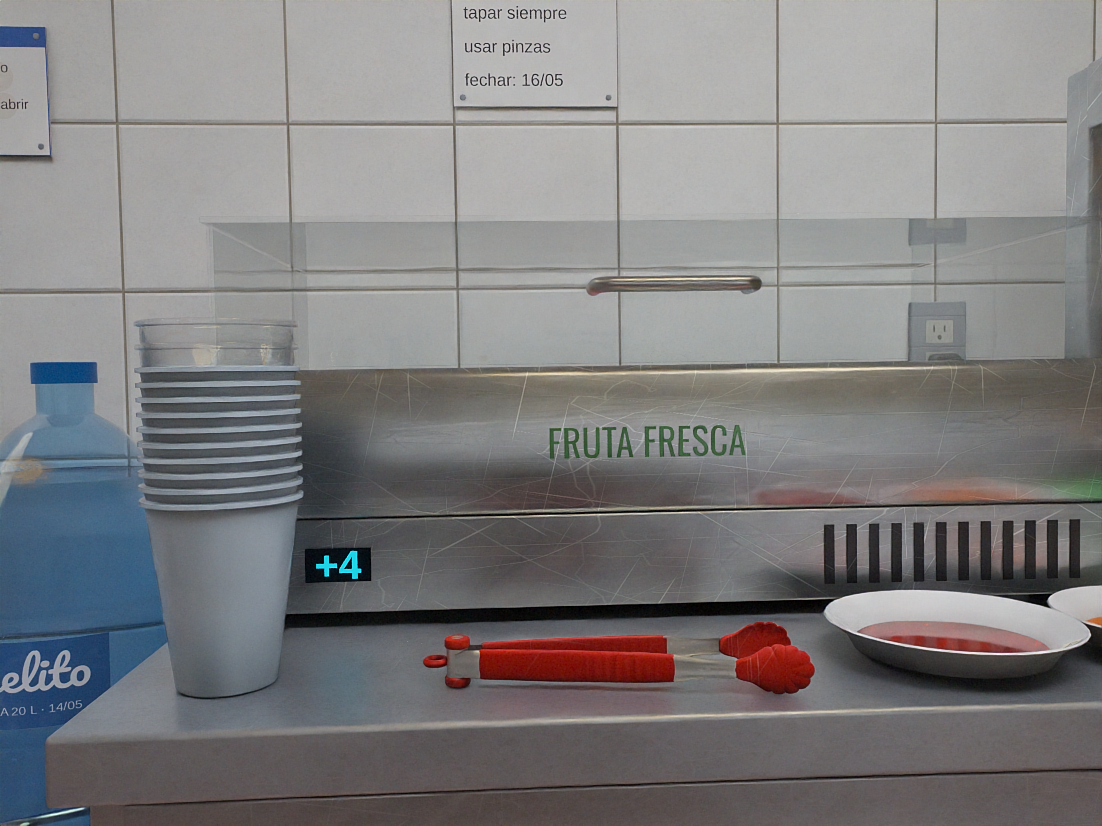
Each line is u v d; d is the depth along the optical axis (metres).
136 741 0.523
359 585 0.733
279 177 1.151
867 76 1.185
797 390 0.743
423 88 1.156
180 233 1.147
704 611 0.769
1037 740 0.550
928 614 0.700
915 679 0.595
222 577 0.567
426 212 1.162
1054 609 0.659
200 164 1.145
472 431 0.731
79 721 0.545
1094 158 1.040
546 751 0.535
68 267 1.142
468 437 0.731
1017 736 0.549
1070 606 0.693
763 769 0.542
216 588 0.567
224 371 0.557
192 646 0.573
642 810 0.551
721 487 0.743
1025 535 0.759
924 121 1.191
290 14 1.144
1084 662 0.626
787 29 1.177
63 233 1.140
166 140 1.142
